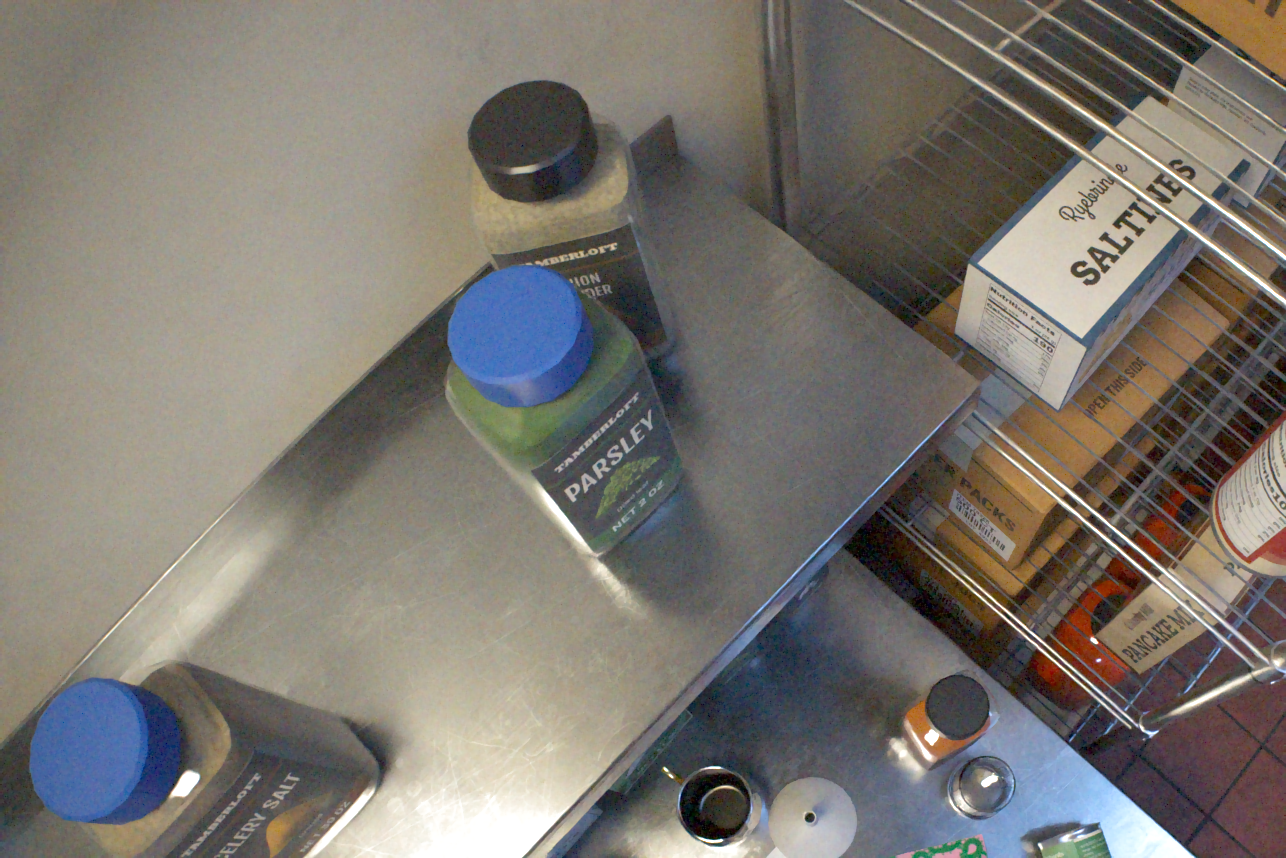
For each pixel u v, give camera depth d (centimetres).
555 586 60.1
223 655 58.9
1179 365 103.8
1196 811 202.7
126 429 47.1
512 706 58.1
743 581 60.2
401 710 58.0
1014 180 129.6
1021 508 102.5
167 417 48.9
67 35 32.2
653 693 58.3
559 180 45.9
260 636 59.2
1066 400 81.5
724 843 104.8
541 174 45.0
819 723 116.9
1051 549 127.0
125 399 45.8
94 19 32.5
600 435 48.7
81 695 37.5
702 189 68.2
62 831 55.6
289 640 59.1
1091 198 75.3
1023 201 138.9
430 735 57.6
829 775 115.2
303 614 59.6
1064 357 75.2
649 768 115.4
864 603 120.9
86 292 40.0
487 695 58.2
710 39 62.8
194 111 38.3
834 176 90.8
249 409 53.8
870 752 116.0
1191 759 205.7
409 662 58.8
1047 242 74.1
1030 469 100.4
